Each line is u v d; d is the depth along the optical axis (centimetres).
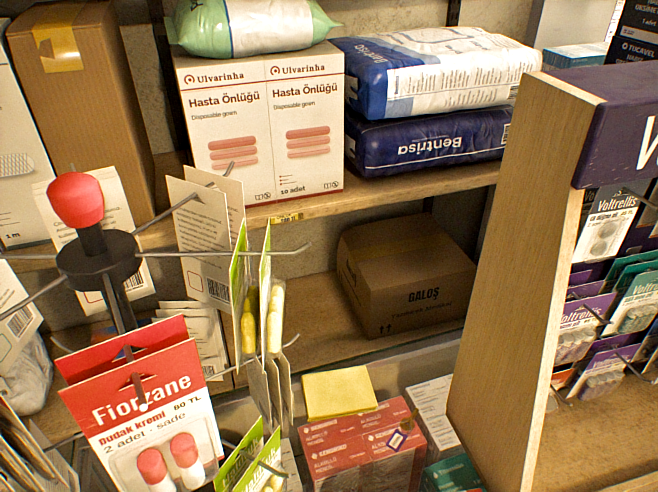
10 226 70.7
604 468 67.4
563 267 44.3
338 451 80.0
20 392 93.6
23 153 65.7
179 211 46.2
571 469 67.3
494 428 61.1
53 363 110.0
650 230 60.2
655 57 82.3
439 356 94.2
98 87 64.0
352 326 119.0
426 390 91.8
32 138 65.0
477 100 84.3
